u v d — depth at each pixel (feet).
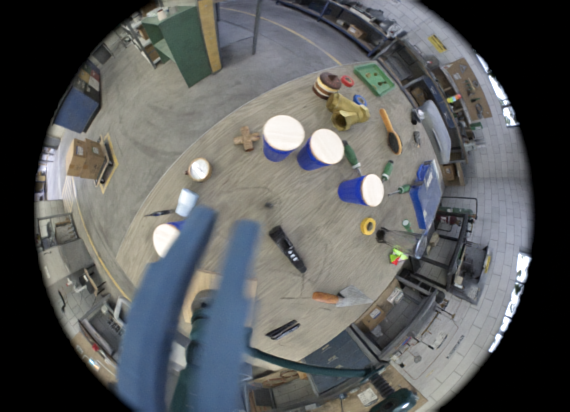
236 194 1.253
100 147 1.836
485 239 2.046
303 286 1.477
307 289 1.492
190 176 1.060
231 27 1.930
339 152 0.962
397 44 2.519
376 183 1.059
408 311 4.195
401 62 3.398
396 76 4.135
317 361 3.780
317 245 1.461
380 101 1.524
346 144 1.358
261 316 1.411
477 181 3.549
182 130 3.181
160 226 0.748
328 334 1.677
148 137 2.885
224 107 3.382
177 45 1.127
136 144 2.775
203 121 3.301
